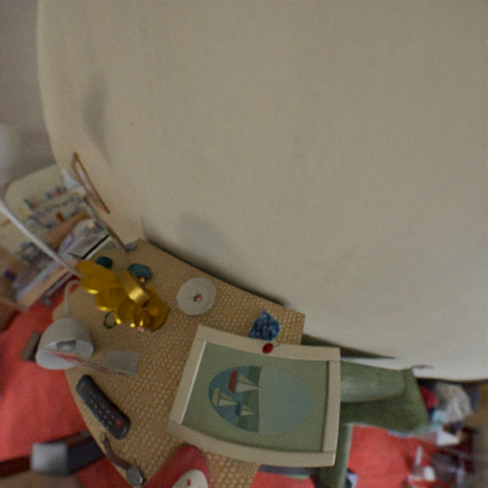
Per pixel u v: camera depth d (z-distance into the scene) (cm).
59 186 161.7
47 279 95.5
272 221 17.0
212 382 15.6
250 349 18.7
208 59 6.0
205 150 13.7
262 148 11.2
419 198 6.4
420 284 10.3
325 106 6.4
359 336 27.1
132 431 7.9
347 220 11.9
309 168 10.6
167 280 33.8
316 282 20.9
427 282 9.4
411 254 9.4
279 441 8.8
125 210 43.4
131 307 16.7
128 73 7.4
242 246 23.6
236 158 13.1
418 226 7.6
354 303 19.6
